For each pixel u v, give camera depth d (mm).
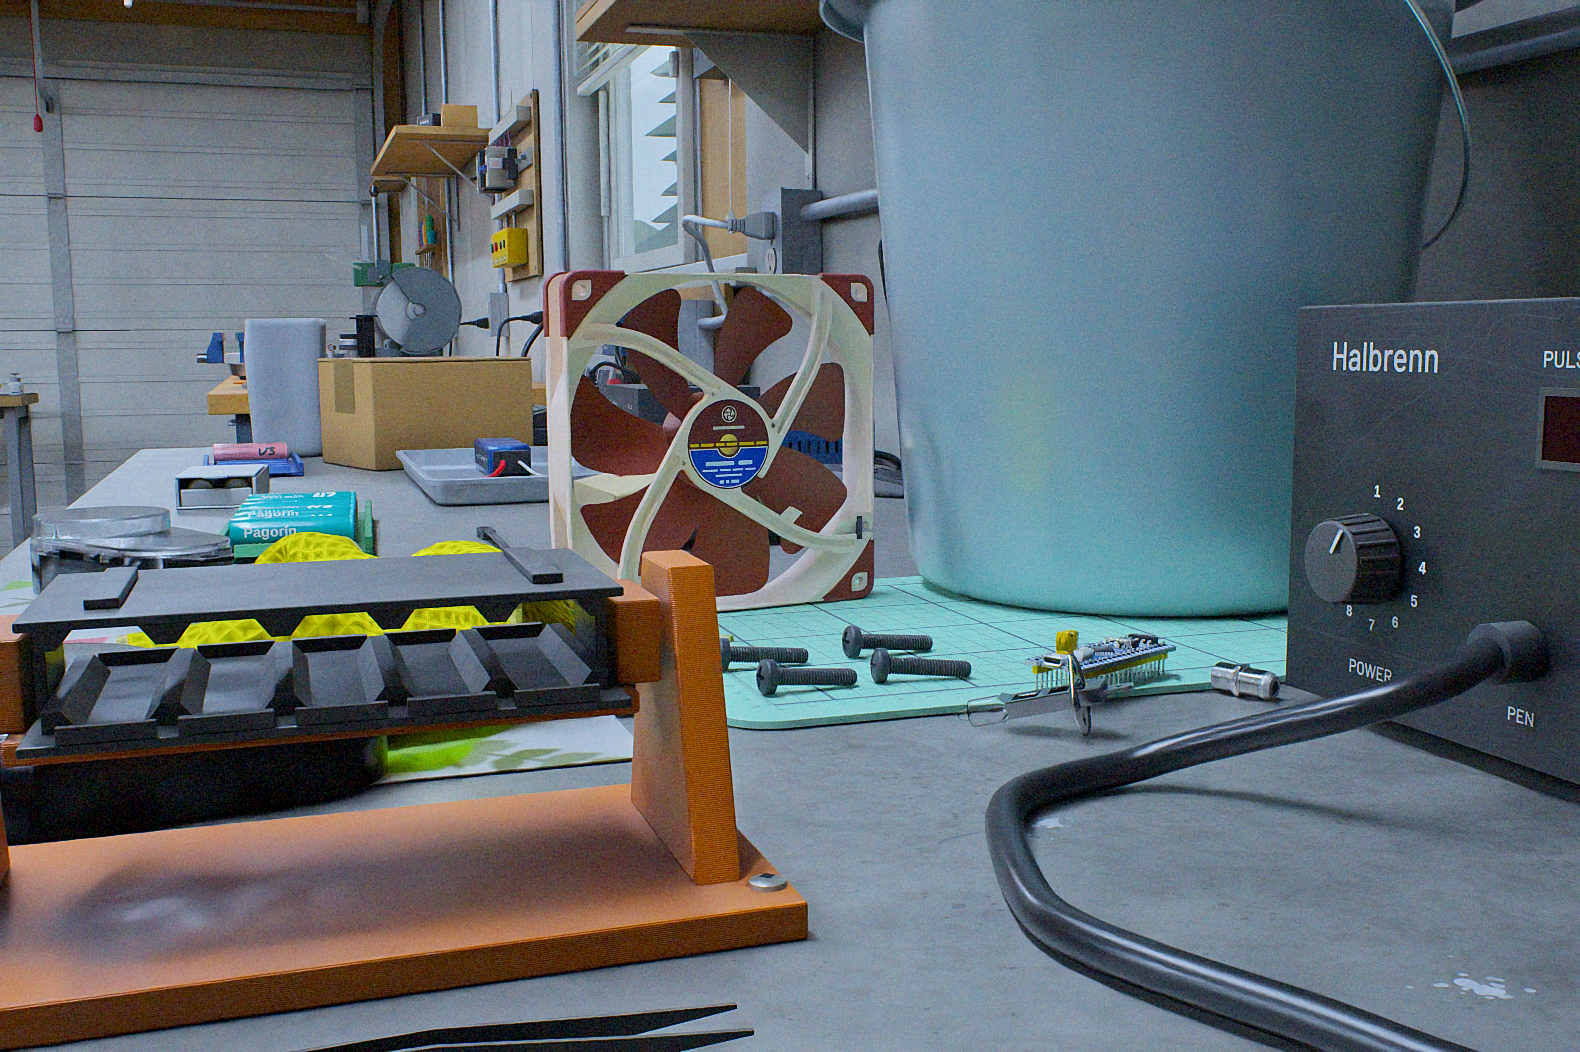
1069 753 427
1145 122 562
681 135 2459
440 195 5092
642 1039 240
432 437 1390
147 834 338
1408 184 600
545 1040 236
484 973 276
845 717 460
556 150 3048
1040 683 490
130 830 366
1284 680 510
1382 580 426
